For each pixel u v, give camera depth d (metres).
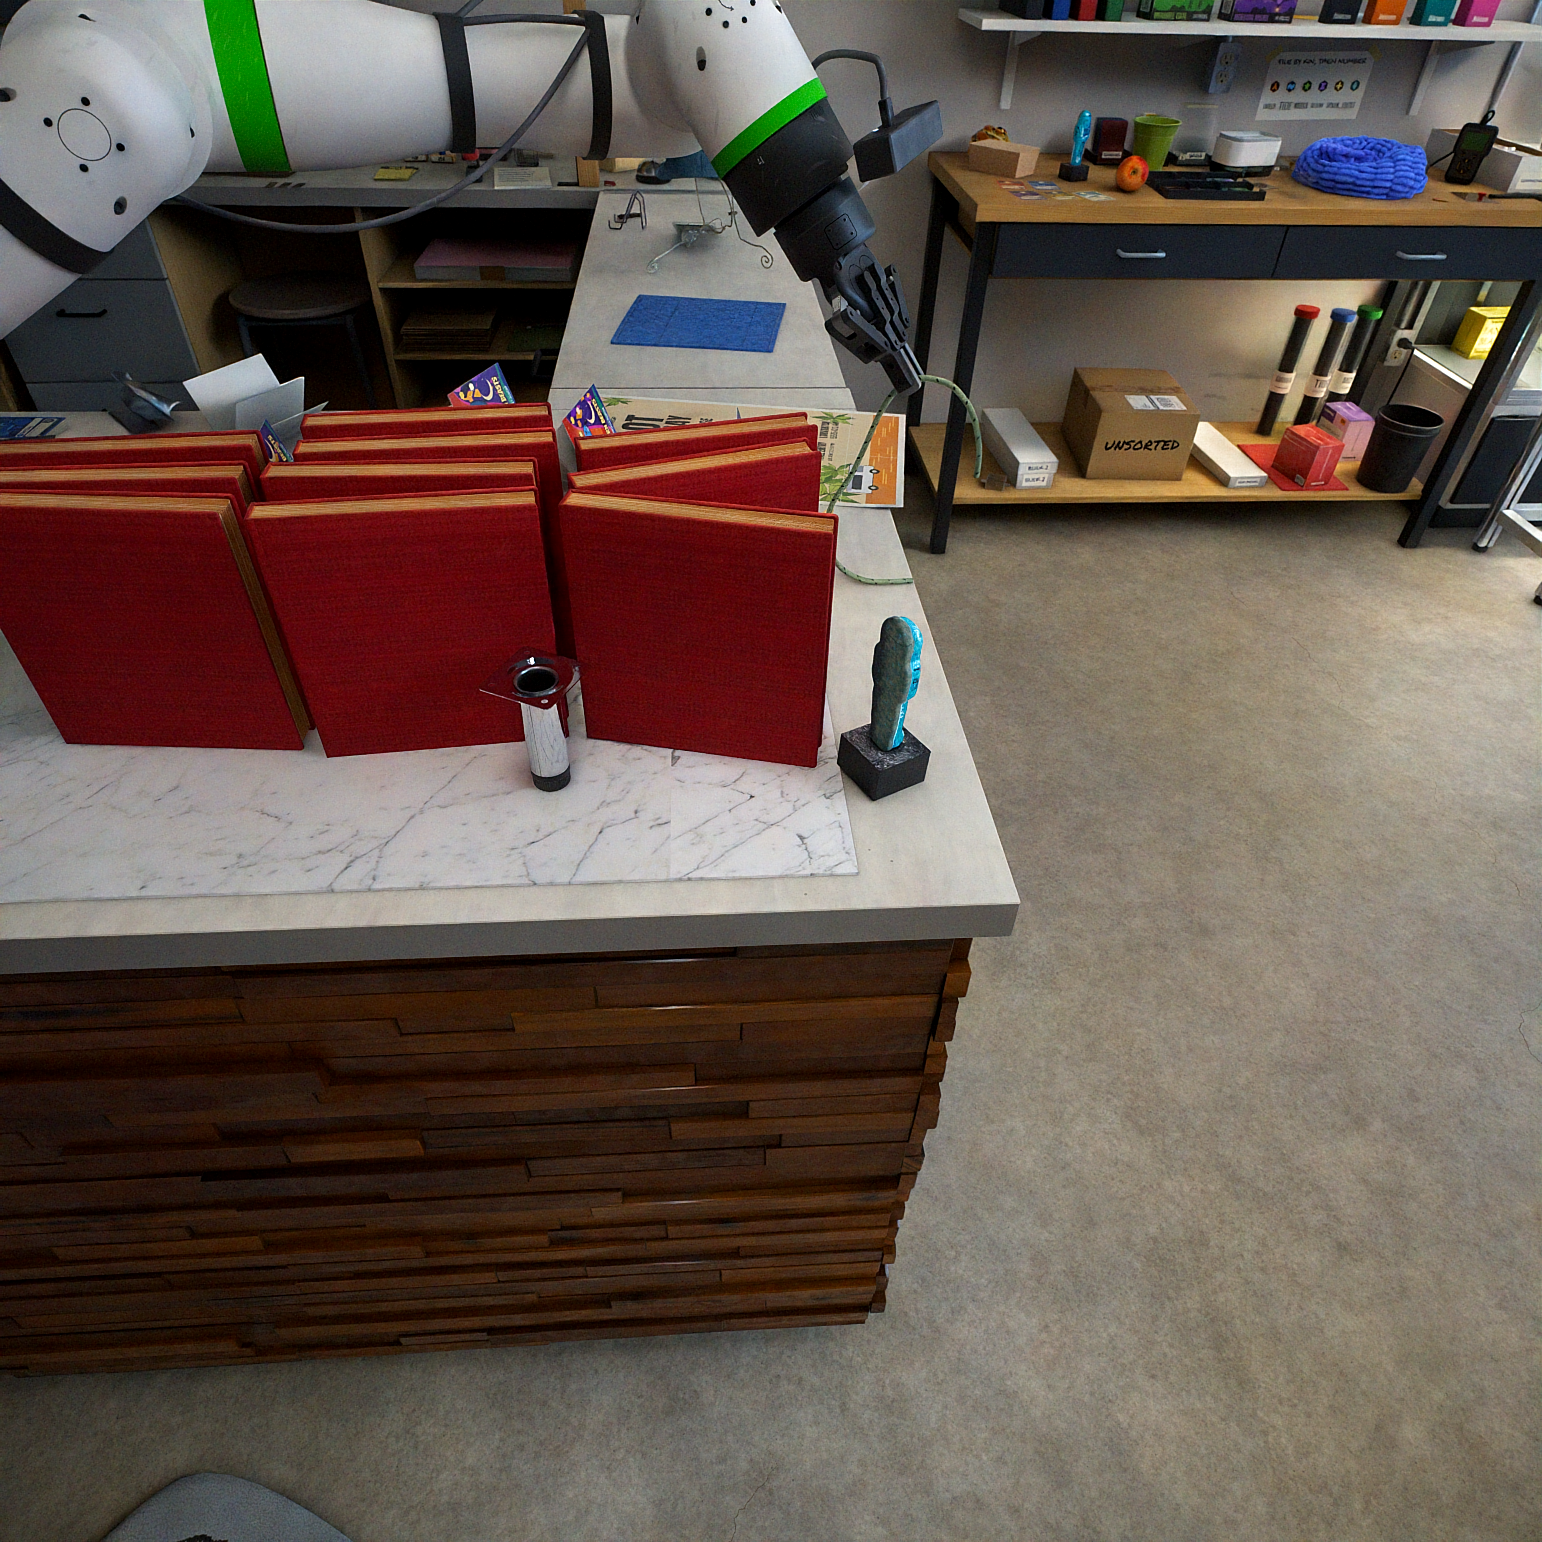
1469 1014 1.736
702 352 1.517
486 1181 0.946
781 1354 1.310
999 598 2.716
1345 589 2.793
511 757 0.808
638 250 1.923
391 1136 0.889
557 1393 1.271
